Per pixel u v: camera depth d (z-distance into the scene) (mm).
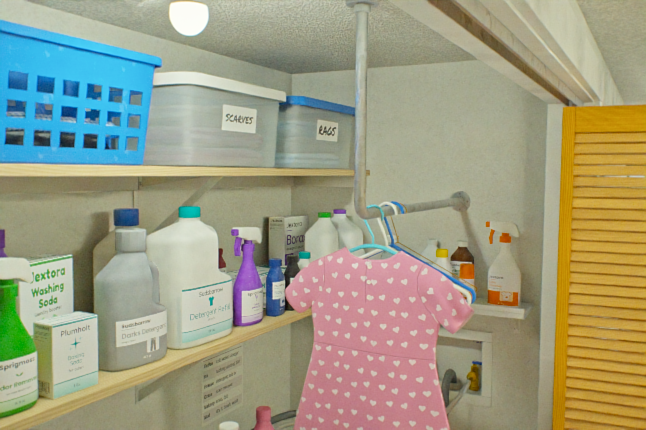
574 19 1146
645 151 1535
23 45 1012
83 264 1505
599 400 1606
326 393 1493
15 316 983
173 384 1806
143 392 1669
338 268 1447
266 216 2203
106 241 1457
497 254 1997
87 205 1508
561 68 1183
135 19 1495
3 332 965
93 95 1371
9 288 971
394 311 1388
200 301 1366
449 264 1945
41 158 1077
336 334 1467
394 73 2128
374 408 1428
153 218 1708
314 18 1470
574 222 1611
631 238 1560
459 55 1917
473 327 2046
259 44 1777
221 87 1451
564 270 1614
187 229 1364
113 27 1558
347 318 1446
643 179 1547
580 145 1598
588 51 1382
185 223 1390
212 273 1397
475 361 2091
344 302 1446
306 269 1501
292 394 2391
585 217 1593
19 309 1096
